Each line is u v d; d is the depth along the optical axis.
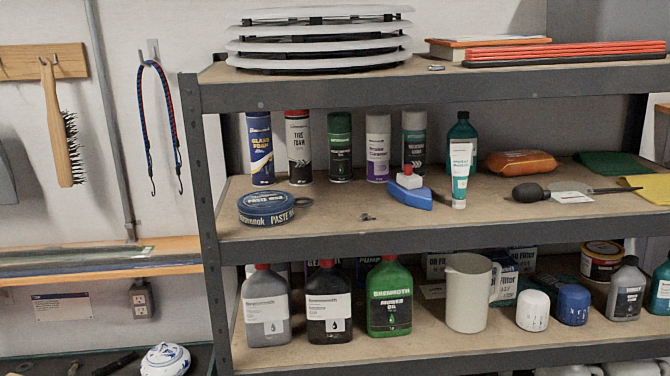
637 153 1.525
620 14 1.097
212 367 1.492
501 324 1.293
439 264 1.497
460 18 1.397
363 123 1.470
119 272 1.329
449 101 0.985
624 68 0.994
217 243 1.038
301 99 0.959
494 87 0.984
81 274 1.323
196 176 0.988
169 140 1.437
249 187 1.351
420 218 1.119
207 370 1.493
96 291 1.570
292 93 0.954
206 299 1.612
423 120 1.331
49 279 1.318
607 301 1.296
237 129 1.443
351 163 1.363
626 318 1.281
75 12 1.308
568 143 1.545
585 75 0.992
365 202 1.220
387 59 1.013
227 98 0.946
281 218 1.102
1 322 1.577
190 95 0.937
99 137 1.417
